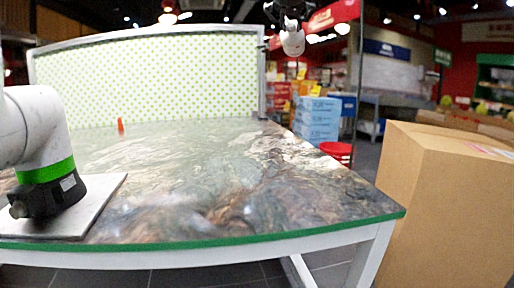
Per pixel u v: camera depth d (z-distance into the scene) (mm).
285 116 2379
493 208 649
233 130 1079
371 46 3744
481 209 675
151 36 1259
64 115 377
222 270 1182
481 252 718
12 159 245
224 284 1089
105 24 4772
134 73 1327
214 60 1393
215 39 1342
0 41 1463
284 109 2566
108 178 524
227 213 406
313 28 1720
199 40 1327
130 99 1384
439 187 729
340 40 7397
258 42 1359
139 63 1309
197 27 1267
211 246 342
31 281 917
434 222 777
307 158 692
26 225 313
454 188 704
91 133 1143
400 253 880
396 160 1070
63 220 342
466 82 3451
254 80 1488
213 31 1320
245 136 961
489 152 699
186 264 361
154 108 1438
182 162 660
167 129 1138
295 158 692
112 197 452
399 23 3739
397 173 1027
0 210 361
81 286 971
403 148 970
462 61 3423
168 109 1459
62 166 372
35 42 1893
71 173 399
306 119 1808
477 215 689
